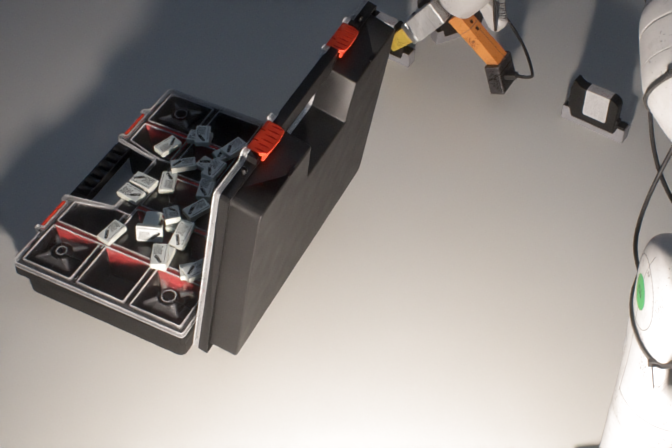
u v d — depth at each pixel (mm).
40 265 1291
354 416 1205
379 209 1427
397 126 1541
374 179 1466
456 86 1602
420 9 1522
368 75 1227
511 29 1696
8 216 1419
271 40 1679
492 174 1472
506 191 1450
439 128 1537
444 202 1436
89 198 1386
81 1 1748
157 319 1239
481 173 1474
